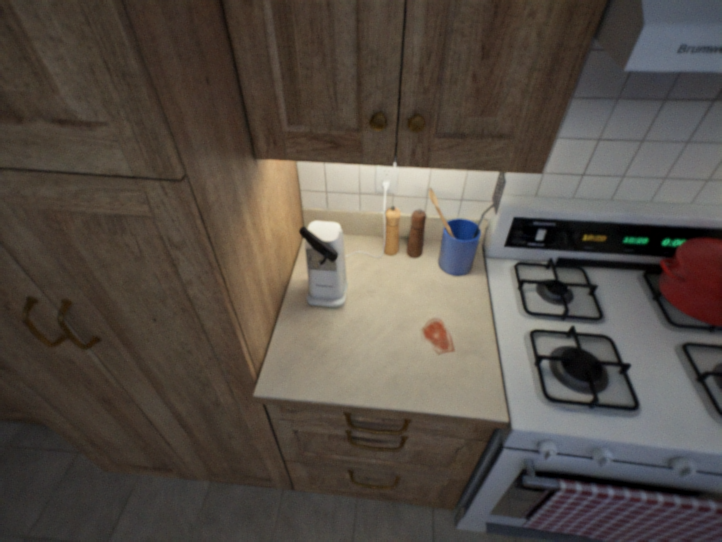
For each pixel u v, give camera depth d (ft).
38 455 5.936
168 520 5.343
